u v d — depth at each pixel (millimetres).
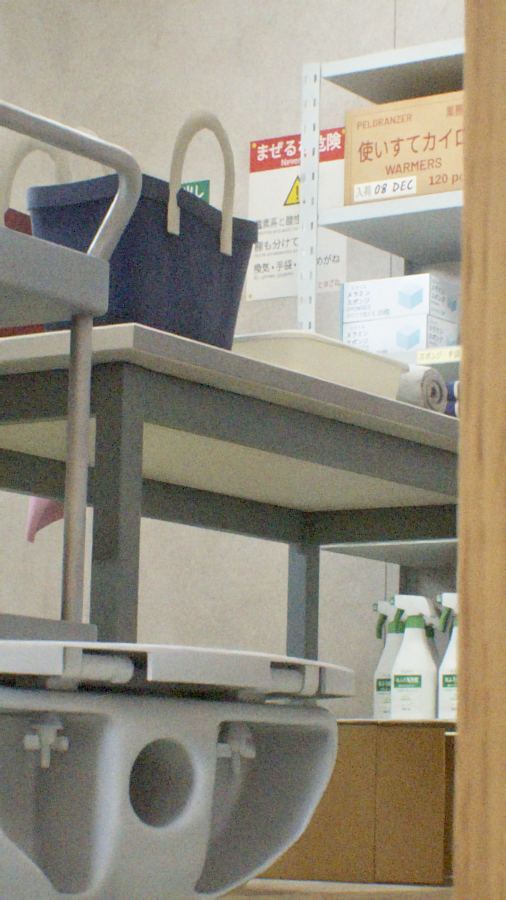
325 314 5219
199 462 3126
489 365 457
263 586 5219
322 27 5323
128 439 2414
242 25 5448
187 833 1524
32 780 1545
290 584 3613
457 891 446
